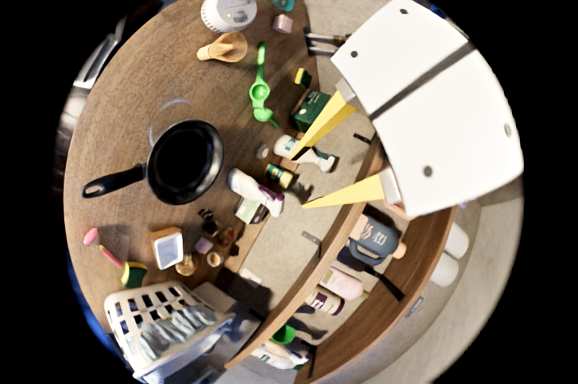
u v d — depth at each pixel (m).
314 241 0.663
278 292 0.662
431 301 0.403
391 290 0.396
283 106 0.531
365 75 0.060
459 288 0.307
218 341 0.671
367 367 0.381
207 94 0.257
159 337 0.139
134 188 0.200
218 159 0.362
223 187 0.478
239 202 0.611
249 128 0.444
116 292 0.146
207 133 0.304
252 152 0.525
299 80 0.484
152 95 0.152
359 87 0.066
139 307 0.177
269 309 0.653
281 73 0.408
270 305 0.656
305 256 0.667
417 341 0.325
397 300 0.327
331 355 0.367
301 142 0.157
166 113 0.200
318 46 0.424
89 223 0.093
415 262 0.364
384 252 0.377
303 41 0.371
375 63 0.051
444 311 0.312
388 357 0.363
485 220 0.292
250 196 0.457
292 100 0.557
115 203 0.160
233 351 0.629
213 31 0.154
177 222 0.353
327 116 0.116
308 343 0.547
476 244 0.324
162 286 0.322
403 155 0.054
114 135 0.118
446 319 0.245
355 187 0.103
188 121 0.226
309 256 0.662
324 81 0.631
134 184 0.197
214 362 0.627
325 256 0.318
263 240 0.732
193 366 0.648
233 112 0.354
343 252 0.626
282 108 0.533
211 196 0.444
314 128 0.134
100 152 0.100
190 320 0.264
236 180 0.455
